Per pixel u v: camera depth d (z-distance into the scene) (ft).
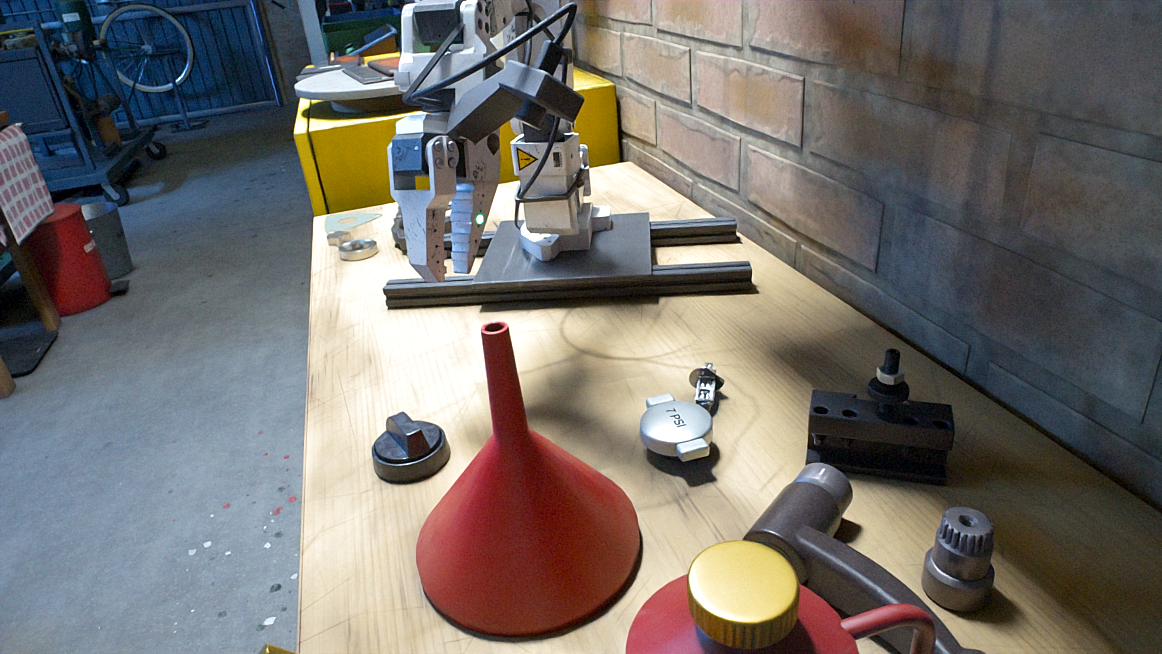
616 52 3.400
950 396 1.596
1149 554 1.170
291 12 19.325
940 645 0.976
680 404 1.529
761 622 0.742
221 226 11.703
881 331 1.867
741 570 0.803
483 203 1.600
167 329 8.454
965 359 1.670
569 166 2.050
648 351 1.881
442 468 1.531
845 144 1.926
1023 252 1.457
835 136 1.959
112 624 4.621
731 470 1.446
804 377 1.713
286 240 10.824
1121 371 1.300
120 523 5.486
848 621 0.868
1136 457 1.303
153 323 8.636
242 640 4.430
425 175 1.491
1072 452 1.436
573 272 2.138
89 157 12.976
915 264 1.755
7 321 9.080
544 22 1.331
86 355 8.043
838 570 1.090
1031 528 1.243
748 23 2.259
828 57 1.911
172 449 6.293
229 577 4.903
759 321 1.969
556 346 1.946
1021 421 1.498
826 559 1.102
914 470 1.368
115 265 9.992
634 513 1.307
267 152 16.099
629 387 1.741
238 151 16.459
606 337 1.965
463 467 1.528
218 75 20.495
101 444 6.455
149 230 11.864
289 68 21.007
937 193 1.646
